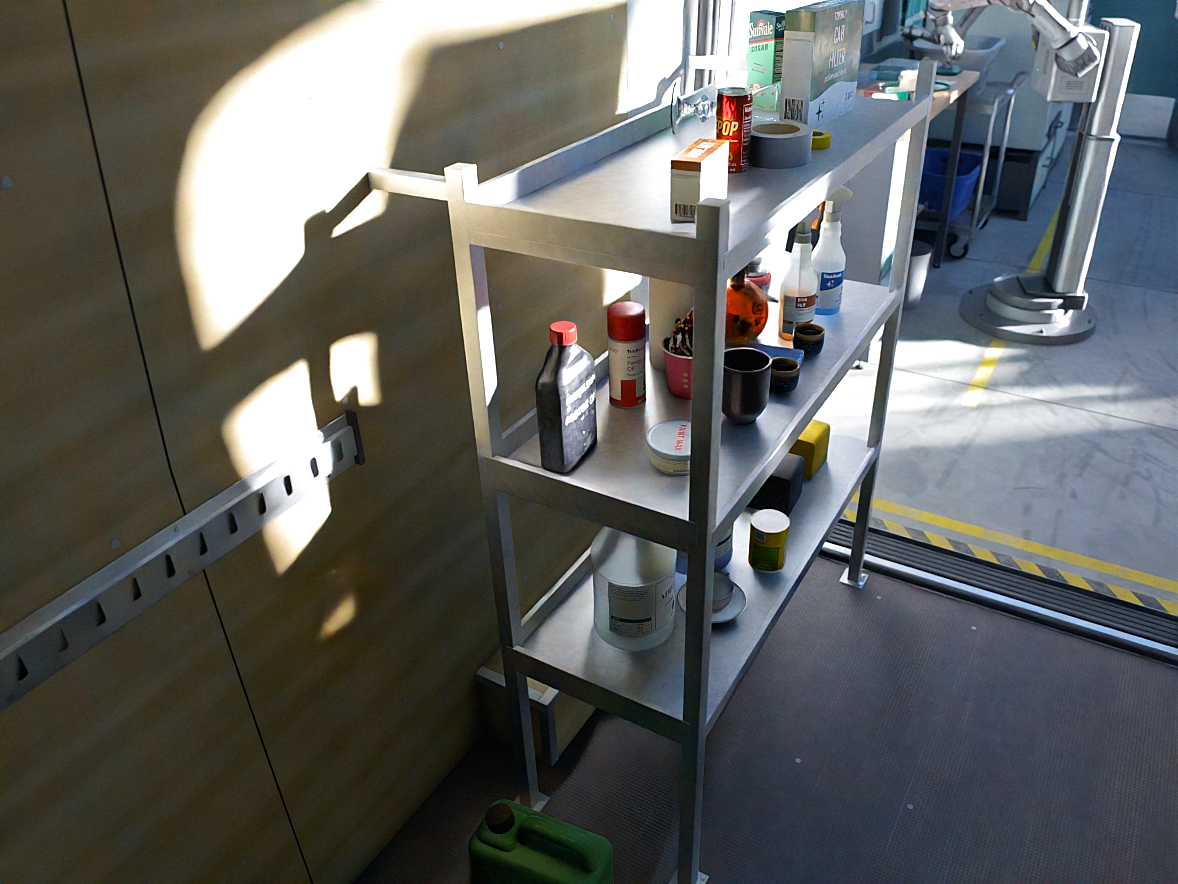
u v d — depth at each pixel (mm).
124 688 1160
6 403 919
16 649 1004
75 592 1063
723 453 1462
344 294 1310
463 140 1420
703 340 1099
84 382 991
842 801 1842
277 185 1131
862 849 1747
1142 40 5894
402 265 1401
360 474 1458
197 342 1109
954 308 3870
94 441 1029
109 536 1089
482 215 1185
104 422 1032
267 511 1288
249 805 1419
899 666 2150
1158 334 3600
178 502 1165
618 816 1834
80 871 1164
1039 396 3210
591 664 1625
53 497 1006
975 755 1922
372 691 1628
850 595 2369
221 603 1270
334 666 1519
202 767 1312
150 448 1103
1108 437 2966
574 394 1374
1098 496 2691
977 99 4127
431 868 1747
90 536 1066
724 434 1511
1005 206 4808
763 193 1305
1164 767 1869
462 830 1818
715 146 1228
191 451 1162
